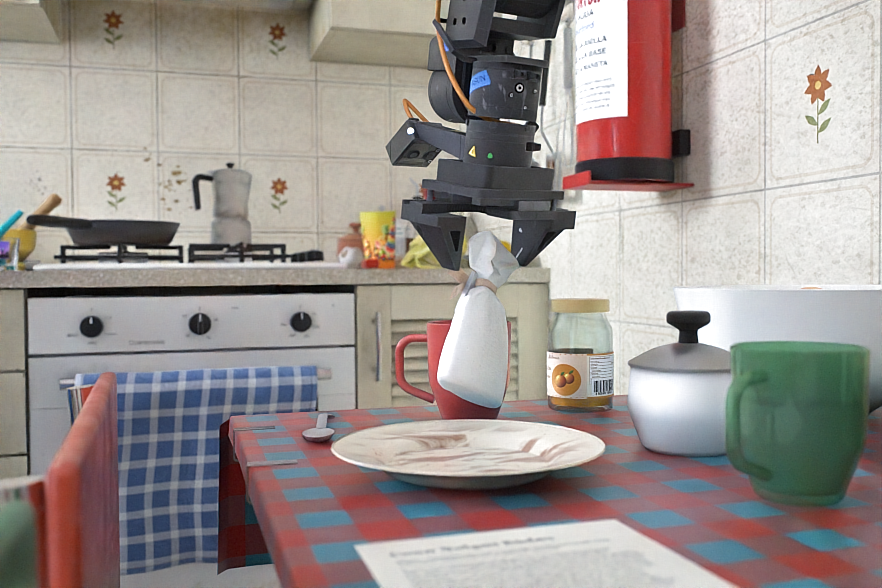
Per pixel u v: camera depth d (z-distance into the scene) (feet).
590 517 1.608
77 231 5.828
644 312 4.836
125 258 5.759
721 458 2.106
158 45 7.101
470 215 7.651
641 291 4.864
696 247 4.345
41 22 6.265
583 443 2.018
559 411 2.836
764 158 3.836
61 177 6.908
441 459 2.027
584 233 5.530
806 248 3.589
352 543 1.463
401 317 5.750
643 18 4.143
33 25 6.336
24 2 5.826
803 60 3.590
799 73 3.614
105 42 6.981
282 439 2.390
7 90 6.779
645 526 1.549
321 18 6.788
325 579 1.292
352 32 6.580
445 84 2.432
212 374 5.202
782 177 3.724
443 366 2.214
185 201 7.191
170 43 7.128
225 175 6.570
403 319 5.756
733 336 2.585
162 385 5.097
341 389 5.647
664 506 1.679
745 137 3.961
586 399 2.803
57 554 1.208
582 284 5.567
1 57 6.761
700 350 2.148
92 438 1.478
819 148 3.509
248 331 5.463
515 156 2.290
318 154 7.509
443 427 2.248
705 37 4.246
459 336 2.241
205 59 7.213
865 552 1.397
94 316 5.141
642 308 4.856
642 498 1.740
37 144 6.851
